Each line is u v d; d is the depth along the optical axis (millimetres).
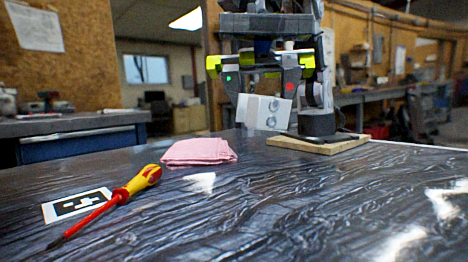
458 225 283
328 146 574
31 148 1163
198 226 294
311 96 642
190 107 6591
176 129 6207
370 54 4898
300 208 323
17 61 1680
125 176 503
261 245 251
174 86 6839
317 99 640
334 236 260
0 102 1565
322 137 636
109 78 1996
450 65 8394
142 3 3938
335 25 4053
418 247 243
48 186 477
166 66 6796
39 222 340
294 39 340
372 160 511
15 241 306
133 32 5600
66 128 1208
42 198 421
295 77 350
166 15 4559
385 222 282
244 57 365
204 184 428
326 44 3838
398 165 472
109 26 1980
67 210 364
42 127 1156
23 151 1149
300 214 308
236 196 370
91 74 1918
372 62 4973
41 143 1181
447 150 563
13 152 1688
